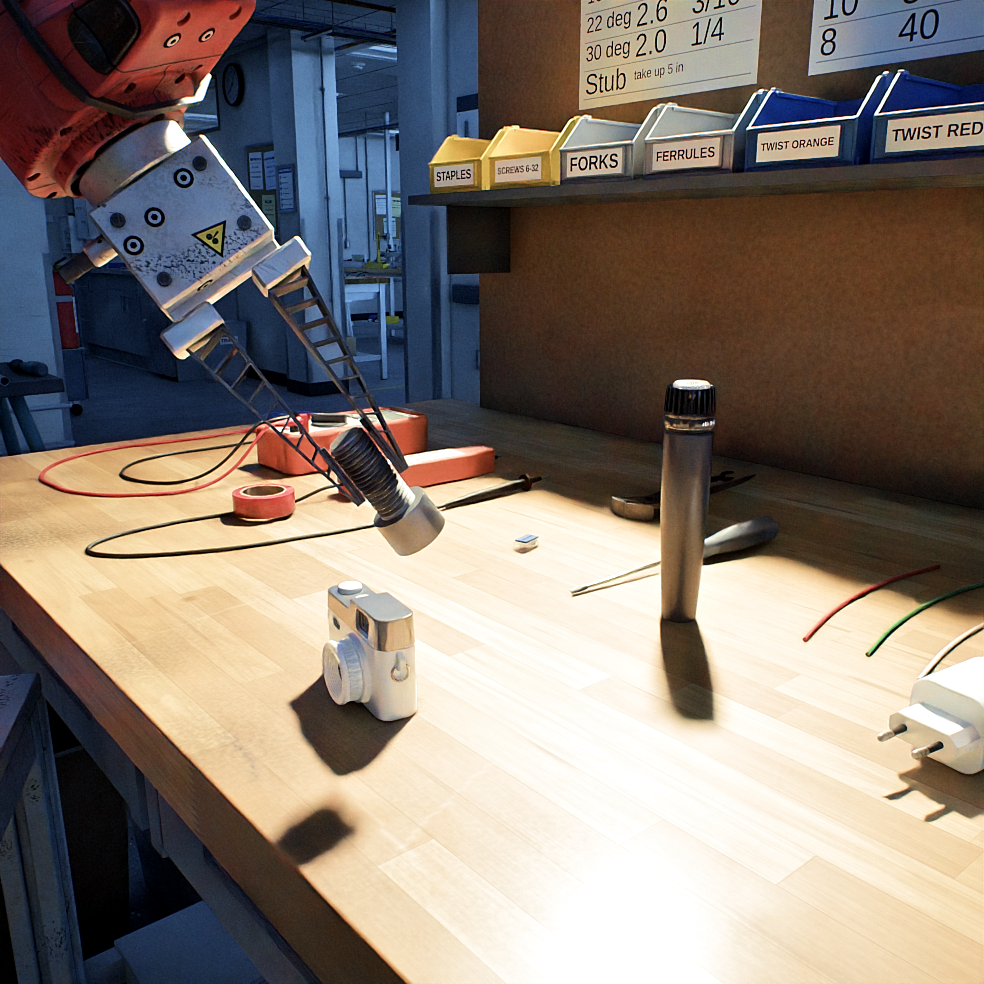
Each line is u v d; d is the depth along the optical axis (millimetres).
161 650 571
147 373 8477
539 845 385
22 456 1093
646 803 414
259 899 408
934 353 872
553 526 818
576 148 969
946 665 547
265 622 613
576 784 428
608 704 503
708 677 533
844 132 748
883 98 755
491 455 1003
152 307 8007
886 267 893
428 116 5481
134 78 376
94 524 827
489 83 1275
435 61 5396
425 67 5426
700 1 1000
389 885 361
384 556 741
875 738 467
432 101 5437
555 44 1170
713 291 1051
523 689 520
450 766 444
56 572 707
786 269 976
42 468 1034
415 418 1081
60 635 610
